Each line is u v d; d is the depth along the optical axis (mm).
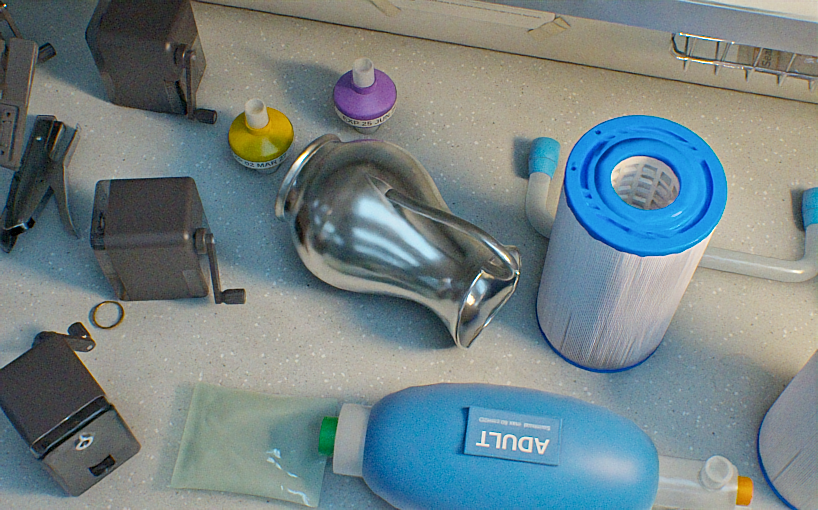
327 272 979
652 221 826
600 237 822
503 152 1138
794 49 725
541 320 1023
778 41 722
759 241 1089
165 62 1075
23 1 1234
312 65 1192
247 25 1219
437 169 1128
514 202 1109
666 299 900
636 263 834
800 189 1119
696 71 1166
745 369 1022
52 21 1220
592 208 832
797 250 1084
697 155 856
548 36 1164
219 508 955
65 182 1098
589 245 845
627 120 872
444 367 1021
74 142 1126
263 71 1188
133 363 1021
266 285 1061
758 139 1148
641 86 1181
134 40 1063
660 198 906
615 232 822
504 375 1017
